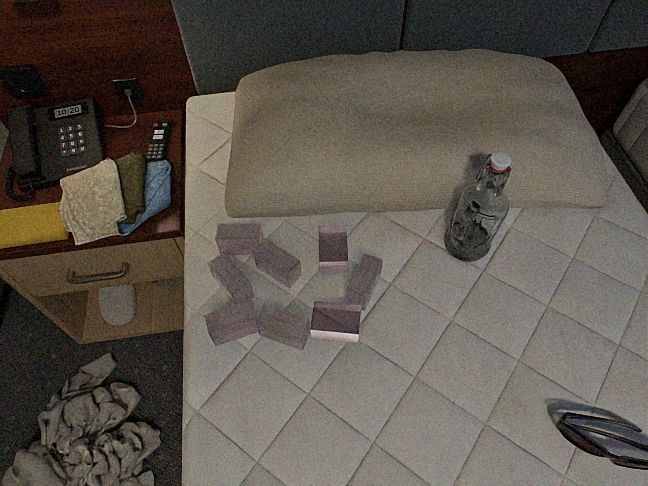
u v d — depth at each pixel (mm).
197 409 703
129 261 1088
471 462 657
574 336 758
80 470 1179
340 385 719
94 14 995
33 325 1495
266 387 719
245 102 923
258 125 869
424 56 949
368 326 772
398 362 738
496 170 679
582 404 699
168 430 1312
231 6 1001
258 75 978
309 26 1065
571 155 829
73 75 1101
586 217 888
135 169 1004
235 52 1090
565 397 705
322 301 799
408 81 917
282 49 1102
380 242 864
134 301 1422
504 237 866
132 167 1006
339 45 1116
